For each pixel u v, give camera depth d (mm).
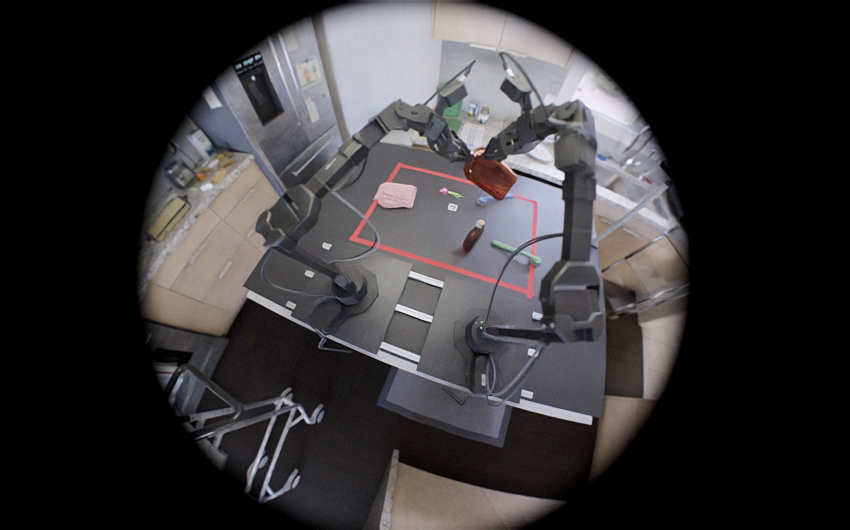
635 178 1167
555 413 572
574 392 597
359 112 1717
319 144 1608
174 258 900
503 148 309
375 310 705
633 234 1126
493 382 544
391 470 907
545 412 576
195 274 1061
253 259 1523
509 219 939
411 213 941
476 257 838
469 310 700
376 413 1282
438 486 903
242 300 1583
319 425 1227
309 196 322
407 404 1310
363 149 331
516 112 1284
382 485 942
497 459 1139
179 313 994
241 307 1589
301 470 1078
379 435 1217
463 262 826
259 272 793
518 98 274
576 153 214
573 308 259
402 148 1190
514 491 1030
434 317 697
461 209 959
